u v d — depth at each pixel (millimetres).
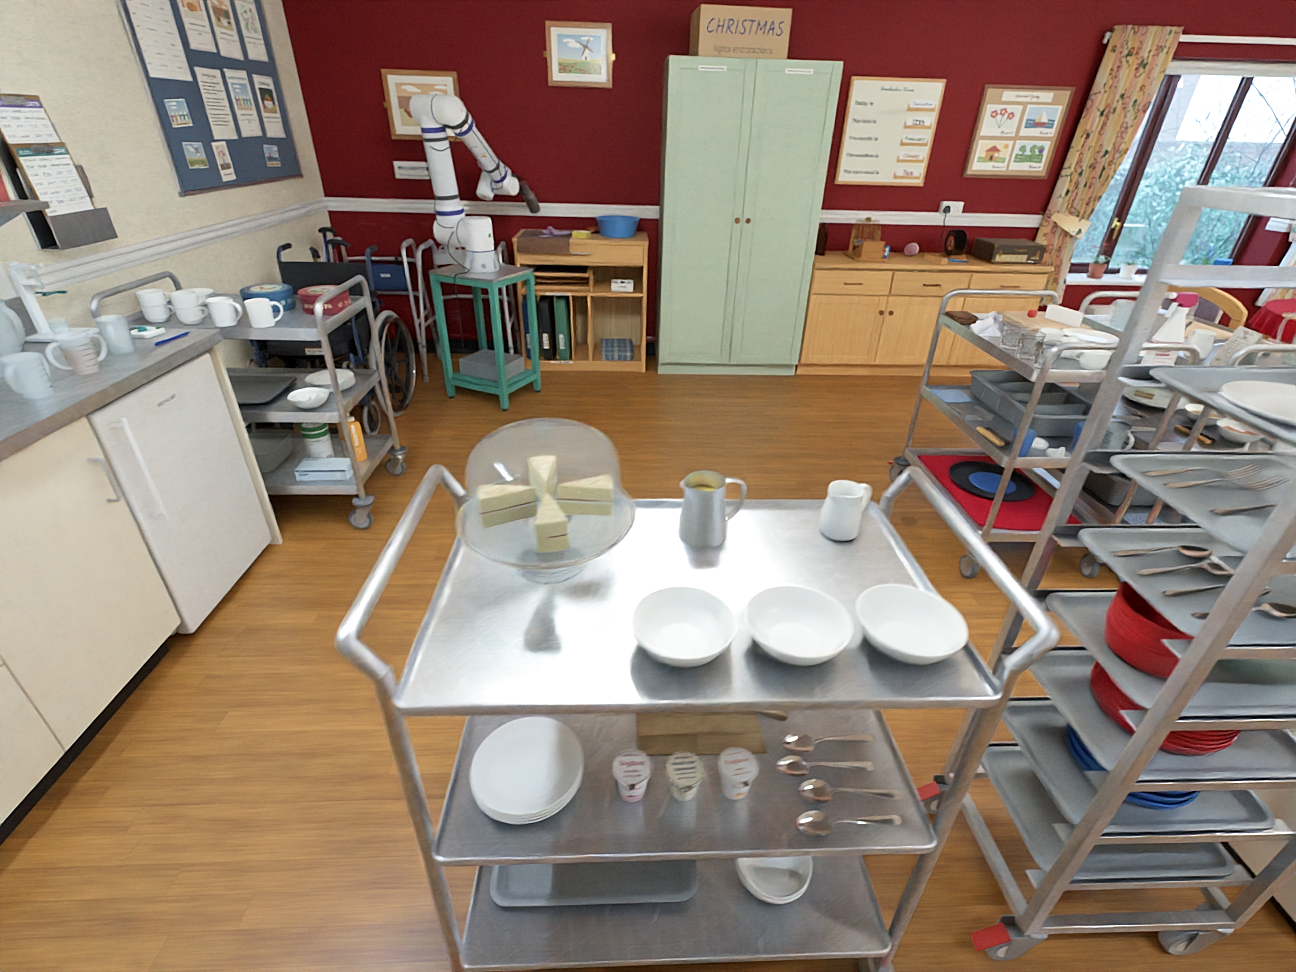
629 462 3306
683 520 1113
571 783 1041
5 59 2050
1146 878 1275
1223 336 2548
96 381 1721
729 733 1176
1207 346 2270
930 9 3850
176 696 1908
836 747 1161
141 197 2621
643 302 4259
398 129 4038
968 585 2481
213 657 2047
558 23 3787
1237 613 851
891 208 4413
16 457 1464
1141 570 1105
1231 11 3925
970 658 897
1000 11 3870
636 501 1224
